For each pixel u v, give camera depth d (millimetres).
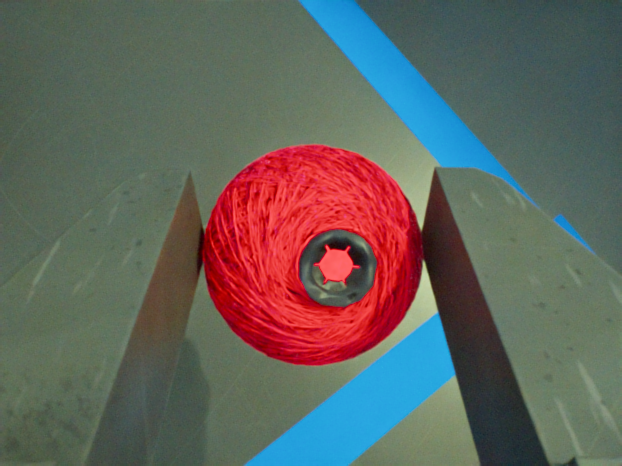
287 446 256
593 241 305
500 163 315
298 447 256
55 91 303
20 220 278
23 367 68
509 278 81
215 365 265
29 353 70
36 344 71
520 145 320
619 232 308
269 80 318
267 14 333
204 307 273
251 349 269
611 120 332
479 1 352
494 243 88
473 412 84
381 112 318
